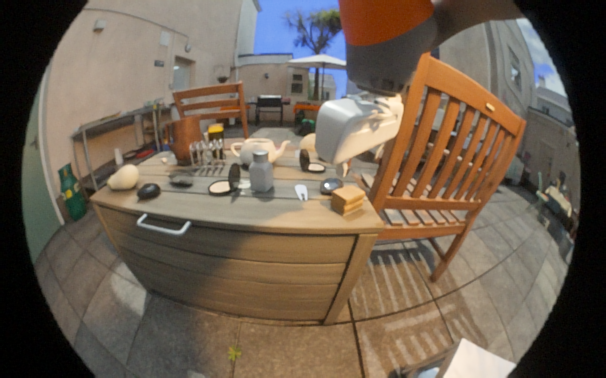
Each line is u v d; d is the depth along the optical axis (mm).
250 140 591
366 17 119
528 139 2090
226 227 312
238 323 530
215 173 512
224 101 833
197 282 422
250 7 5319
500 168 349
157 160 623
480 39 1648
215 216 320
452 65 3336
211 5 2622
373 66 160
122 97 1377
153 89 2042
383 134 268
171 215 304
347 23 144
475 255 775
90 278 356
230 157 661
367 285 731
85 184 900
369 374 330
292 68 5916
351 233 324
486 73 2061
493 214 1233
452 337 352
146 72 1711
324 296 443
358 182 832
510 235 836
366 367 362
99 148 1147
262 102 5261
